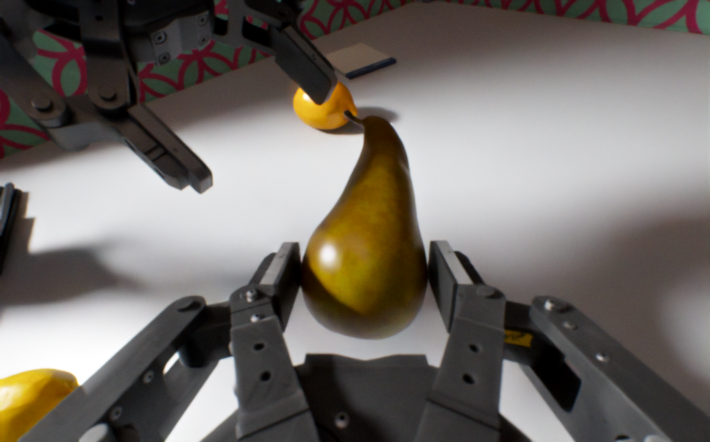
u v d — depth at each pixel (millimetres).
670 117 359
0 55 102
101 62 114
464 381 60
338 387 67
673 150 322
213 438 57
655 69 435
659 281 231
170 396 80
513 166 343
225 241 332
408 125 434
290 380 62
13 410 192
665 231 259
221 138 493
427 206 321
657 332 208
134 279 314
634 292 229
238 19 154
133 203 407
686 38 484
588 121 378
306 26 750
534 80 467
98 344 268
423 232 298
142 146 117
